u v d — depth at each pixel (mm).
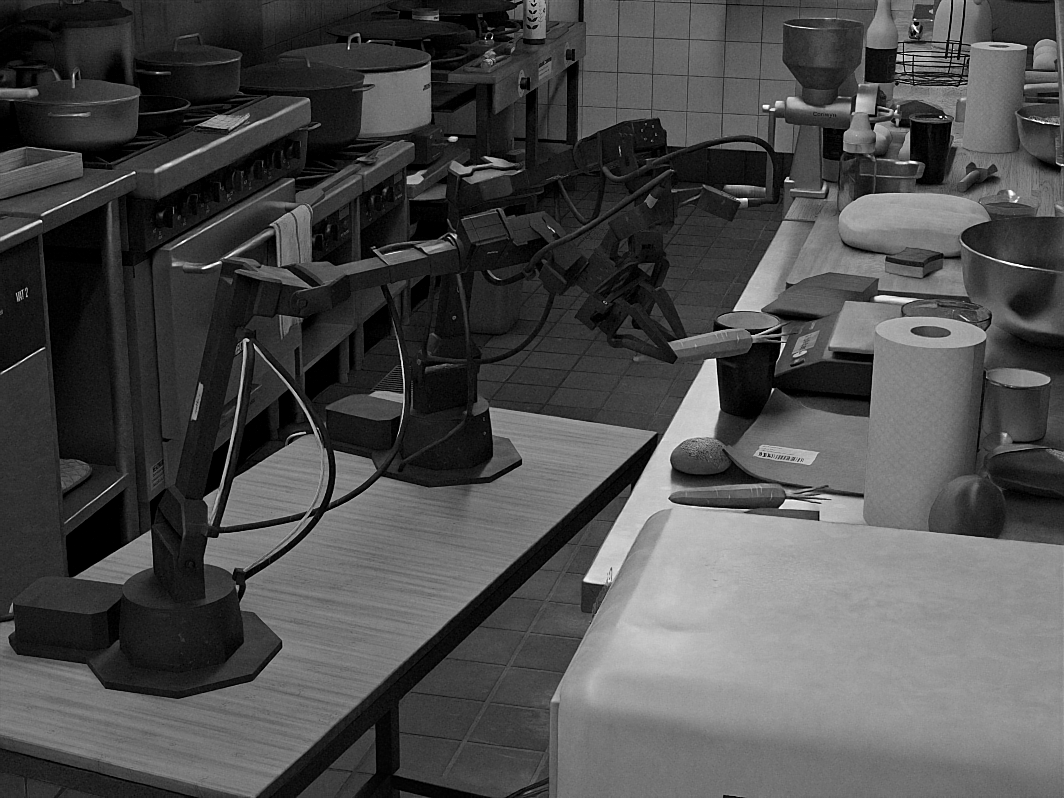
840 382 2640
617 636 1597
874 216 3334
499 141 7756
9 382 3555
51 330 4191
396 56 6098
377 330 6064
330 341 5388
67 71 4674
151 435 4252
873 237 3325
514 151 7629
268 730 1954
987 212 3407
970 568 1735
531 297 6442
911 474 2161
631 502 2283
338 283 2030
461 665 3849
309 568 2341
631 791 1536
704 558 1753
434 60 6716
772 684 1517
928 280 3177
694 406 2620
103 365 4186
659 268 2248
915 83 5191
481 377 5617
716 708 1503
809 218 3680
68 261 4127
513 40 7294
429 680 3787
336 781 3414
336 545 2409
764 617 1634
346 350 5525
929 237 3300
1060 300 2752
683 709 1508
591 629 1637
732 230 7362
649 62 8059
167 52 4658
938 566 1739
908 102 4571
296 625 2189
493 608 2325
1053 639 1597
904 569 1732
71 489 4071
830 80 3751
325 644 2143
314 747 1931
